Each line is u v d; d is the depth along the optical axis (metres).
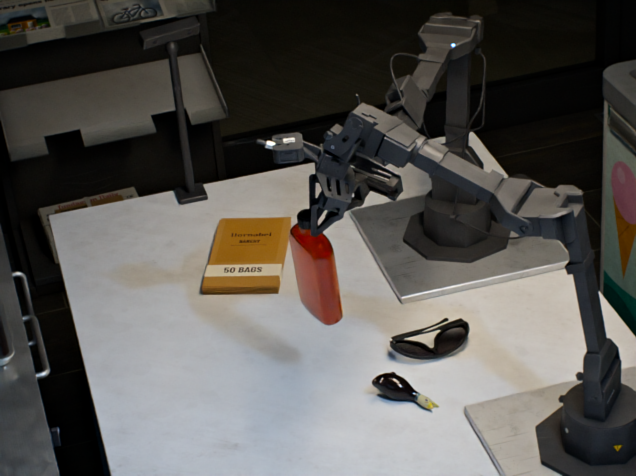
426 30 2.831
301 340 2.821
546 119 5.030
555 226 2.258
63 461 3.735
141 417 2.663
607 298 3.646
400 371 2.719
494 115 4.965
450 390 2.663
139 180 4.659
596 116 5.016
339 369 2.738
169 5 4.126
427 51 2.776
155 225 3.206
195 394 2.707
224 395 2.698
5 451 2.266
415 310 2.875
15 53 4.349
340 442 2.566
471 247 2.998
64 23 4.022
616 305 3.602
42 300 4.343
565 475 2.426
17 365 2.447
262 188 3.304
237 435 2.602
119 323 2.911
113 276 3.052
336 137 2.369
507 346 2.758
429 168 2.333
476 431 2.557
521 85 4.940
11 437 2.293
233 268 3.006
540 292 2.894
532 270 2.936
